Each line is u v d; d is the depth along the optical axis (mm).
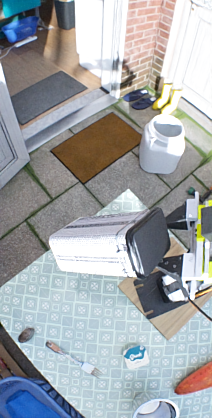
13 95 2164
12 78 2291
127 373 634
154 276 738
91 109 2067
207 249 382
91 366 641
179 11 1423
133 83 2100
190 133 2005
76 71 2323
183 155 1904
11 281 742
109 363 648
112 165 1844
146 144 1611
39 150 1889
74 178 1792
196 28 1504
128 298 728
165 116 1599
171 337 670
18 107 2082
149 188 1774
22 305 713
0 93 1177
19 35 2604
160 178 1812
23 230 1626
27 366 1267
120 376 630
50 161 1848
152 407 581
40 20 2980
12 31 2467
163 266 409
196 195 466
